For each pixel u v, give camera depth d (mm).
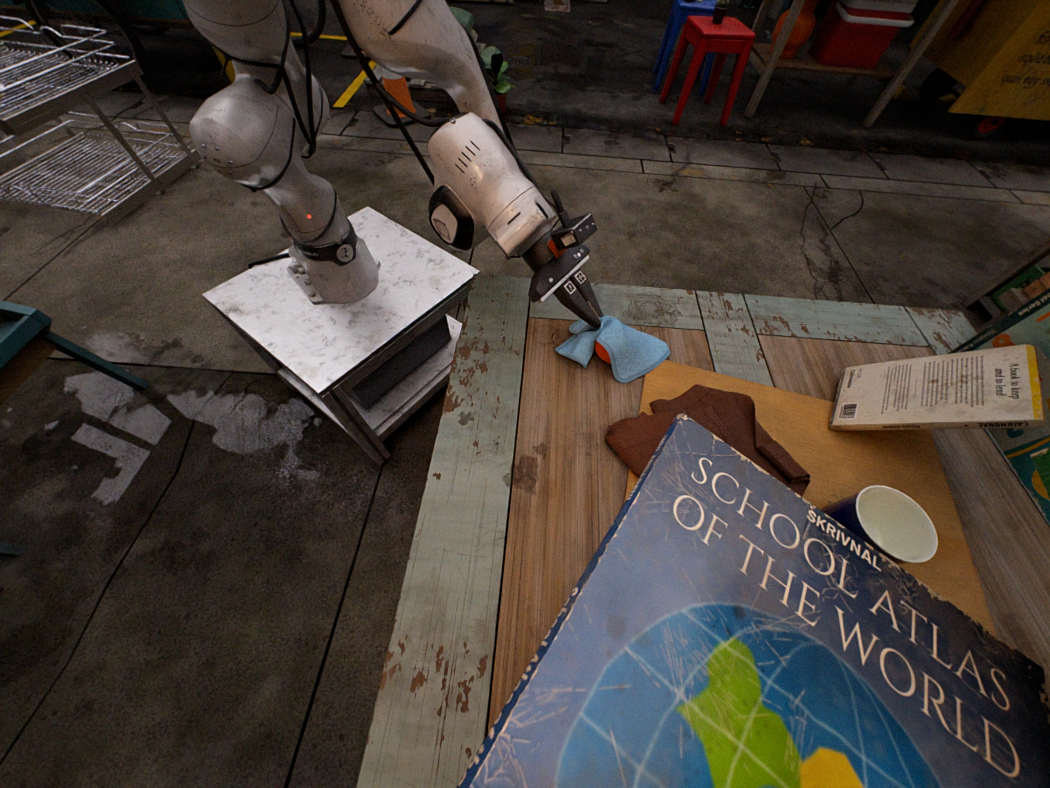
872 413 507
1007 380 433
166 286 1391
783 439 528
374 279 875
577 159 2054
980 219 1925
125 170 1784
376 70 2362
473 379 562
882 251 1732
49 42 2566
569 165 2015
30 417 1085
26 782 696
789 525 205
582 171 1988
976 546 464
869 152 2276
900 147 2335
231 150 527
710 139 2265
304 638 835
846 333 653
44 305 1313
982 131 2399
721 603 174
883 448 528
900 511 425
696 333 636
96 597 857
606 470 494
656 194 1901
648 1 3927
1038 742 173
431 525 446
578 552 438
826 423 546
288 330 797
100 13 2038
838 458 516
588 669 149
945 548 457
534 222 443
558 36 3168
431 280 902
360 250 824
